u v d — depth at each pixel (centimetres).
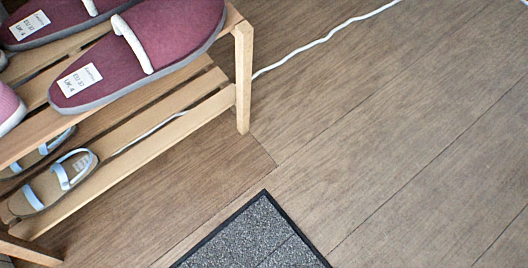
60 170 64.2
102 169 69.0
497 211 82.2
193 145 85.1
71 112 48.3
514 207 82.7
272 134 87.1
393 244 78.4
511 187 84.5
